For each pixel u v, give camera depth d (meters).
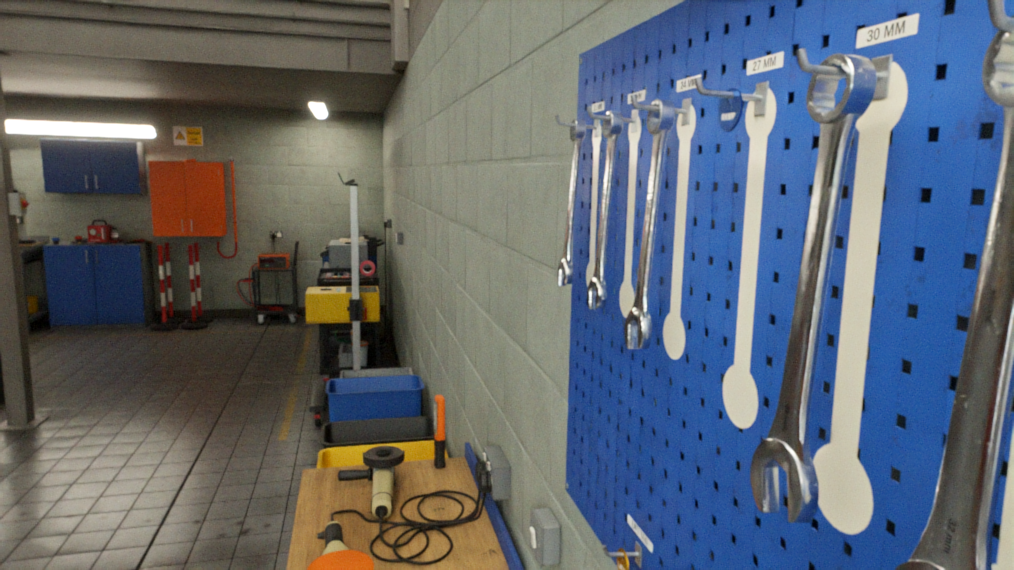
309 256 8.450
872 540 0.507
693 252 0.822
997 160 0.405
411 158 4.585
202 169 7.759
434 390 3.507
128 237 7.976
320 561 1.472
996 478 0.362
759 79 0.632
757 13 0.634
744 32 0.656
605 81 1.008
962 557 0.373
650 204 0.769
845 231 0.526
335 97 6.720
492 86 1.963
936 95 0.446
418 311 4.301
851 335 0.521
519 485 1.719
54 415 5.044
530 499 1.613
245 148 8.103
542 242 1.472
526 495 1.650
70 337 7.302
